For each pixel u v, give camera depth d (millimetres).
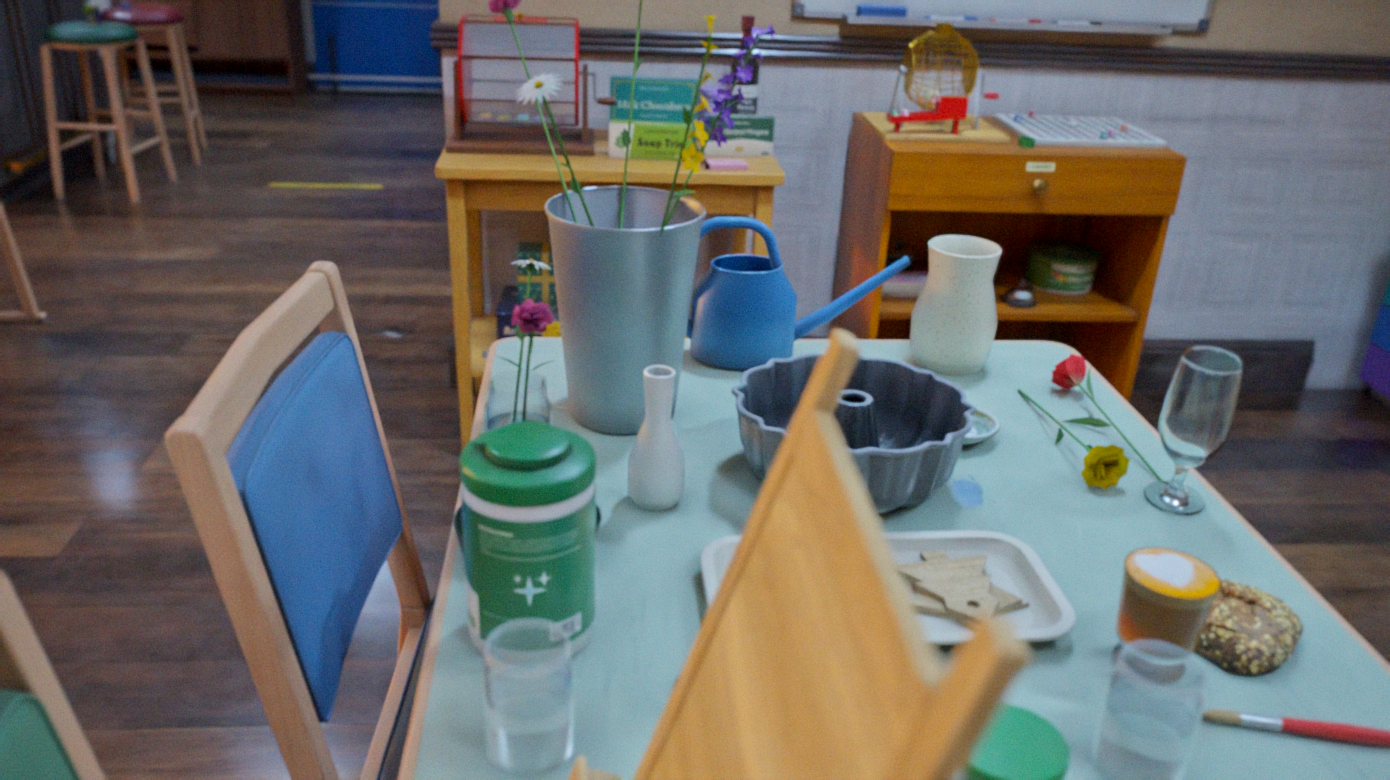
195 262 4055
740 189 2579
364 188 5051
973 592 1046
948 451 1169
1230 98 3035
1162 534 1186
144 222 4460
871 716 446
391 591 2290
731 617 652
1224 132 3074
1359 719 930
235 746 1875
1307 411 3289
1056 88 2984
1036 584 1064
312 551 1111
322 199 4862
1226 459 2986
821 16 2839
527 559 895
